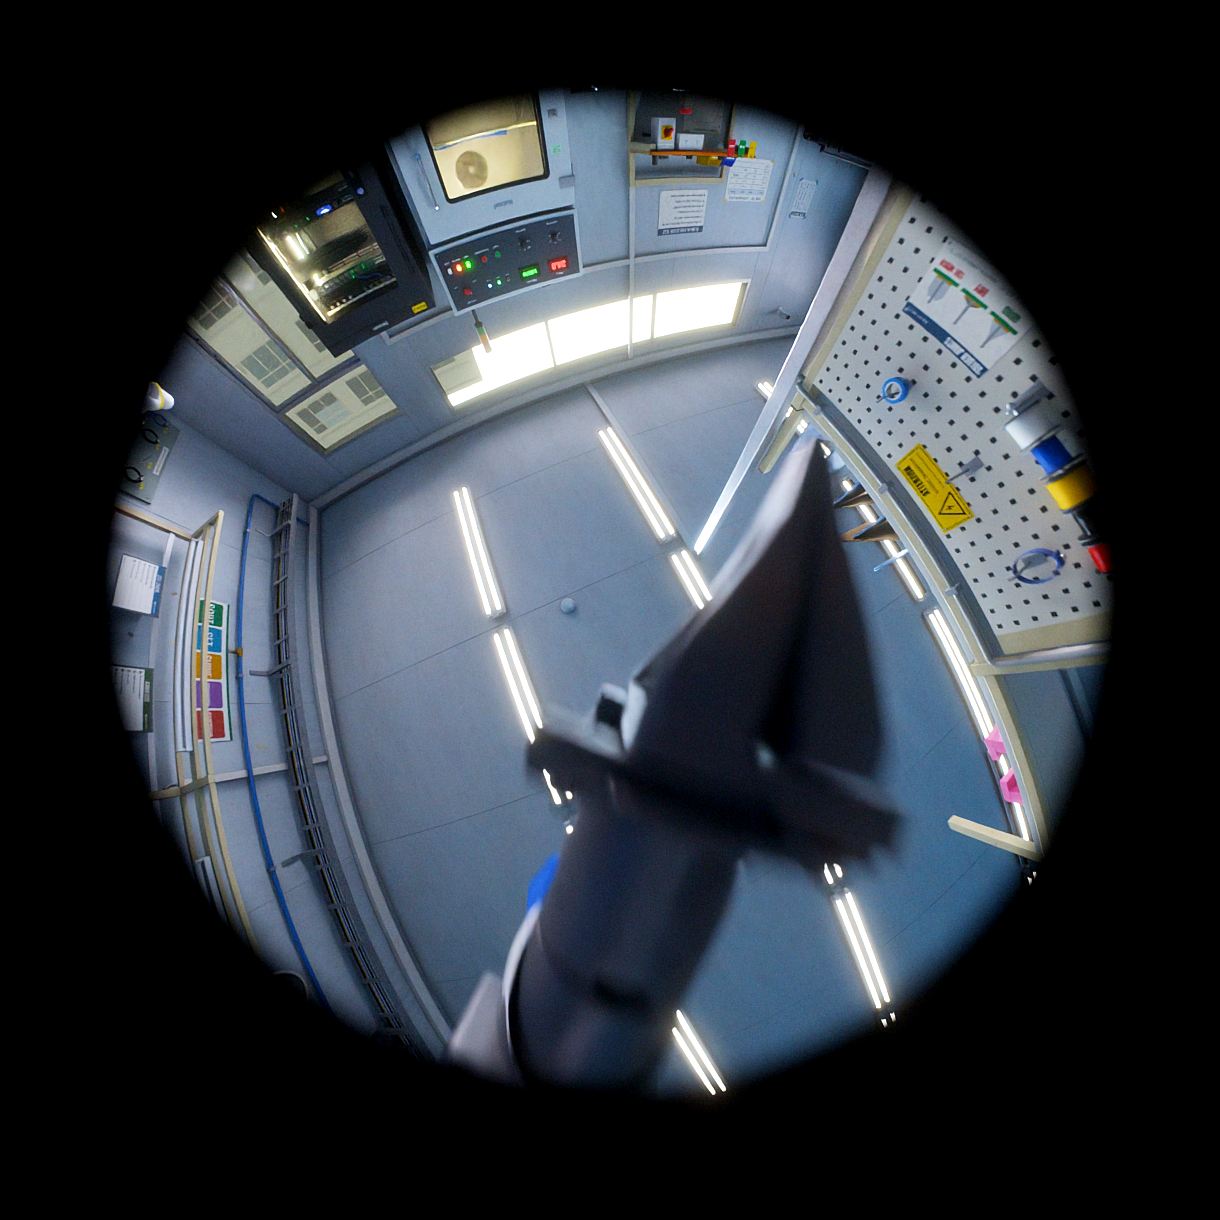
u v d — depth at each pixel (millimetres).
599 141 960
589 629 1966
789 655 56
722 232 1640
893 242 305
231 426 1361
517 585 2081
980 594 450
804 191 1370
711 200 1400
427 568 2162
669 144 903
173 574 984
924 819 1432
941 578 536
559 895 67
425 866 1540
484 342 1425
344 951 986
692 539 2119
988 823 1335
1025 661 369
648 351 2547
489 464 2422
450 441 2545
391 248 780
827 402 726
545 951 59
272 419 1523
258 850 921
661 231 1555
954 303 283
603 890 60
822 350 574
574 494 2278
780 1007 1133
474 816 1643
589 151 1000
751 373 2650
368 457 2264
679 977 50
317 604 2042
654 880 57
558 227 977
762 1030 1083
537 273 1141
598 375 2562
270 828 1042
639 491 2206
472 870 1536
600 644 1934
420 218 744
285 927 812
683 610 1972
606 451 2390
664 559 2084
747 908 1394
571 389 2639
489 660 1936
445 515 2294
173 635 920
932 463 461
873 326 435
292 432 1695
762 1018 1118
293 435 1715
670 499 2224
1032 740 421
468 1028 56
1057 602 303
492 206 810
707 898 56
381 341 1544
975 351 295
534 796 1675
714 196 1376
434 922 1418
